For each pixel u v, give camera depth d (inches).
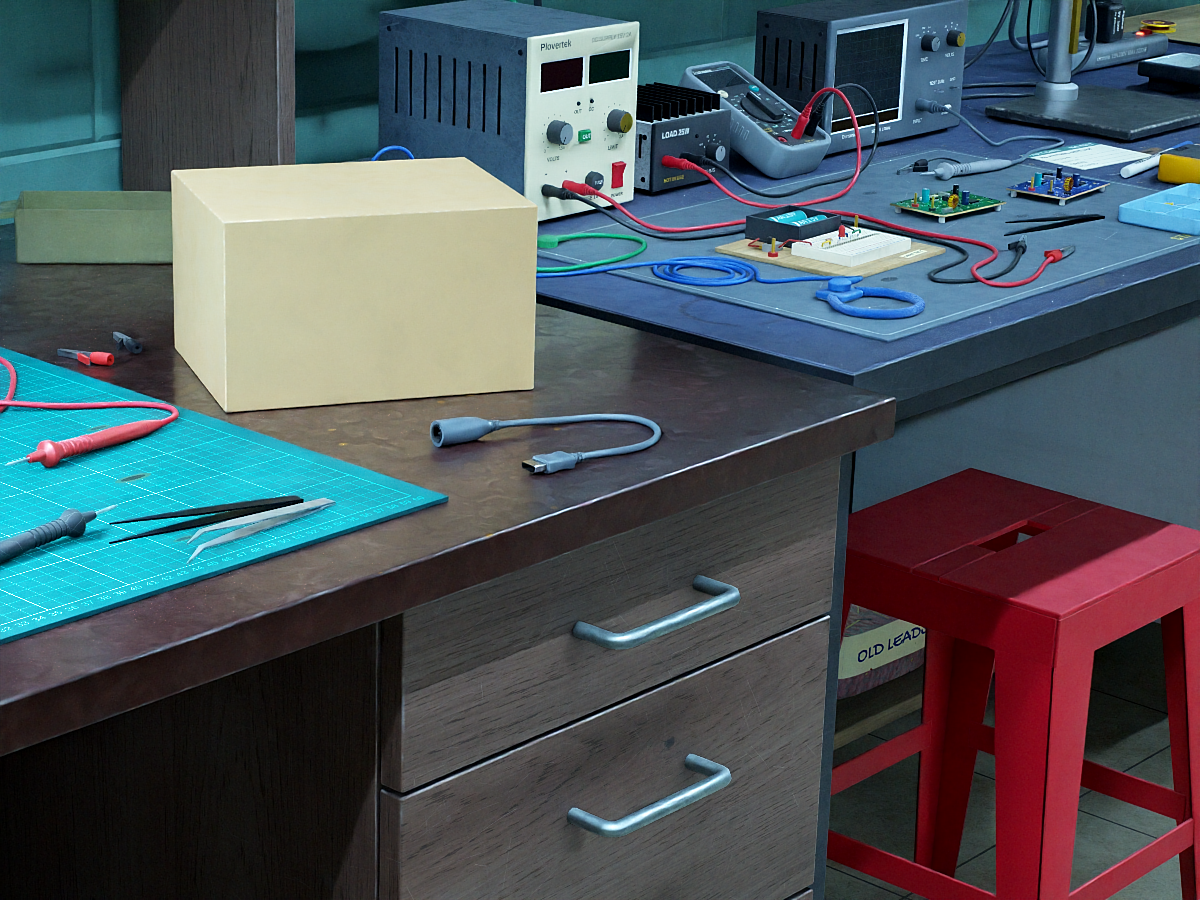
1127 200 89.77
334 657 58.49
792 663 68.44
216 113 81.24
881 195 89.35
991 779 115.79
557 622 60.76
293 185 66.75
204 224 64.76
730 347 71.78
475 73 83.35
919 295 76.82
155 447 61.29
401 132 86.12
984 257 81.46
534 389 67.00
